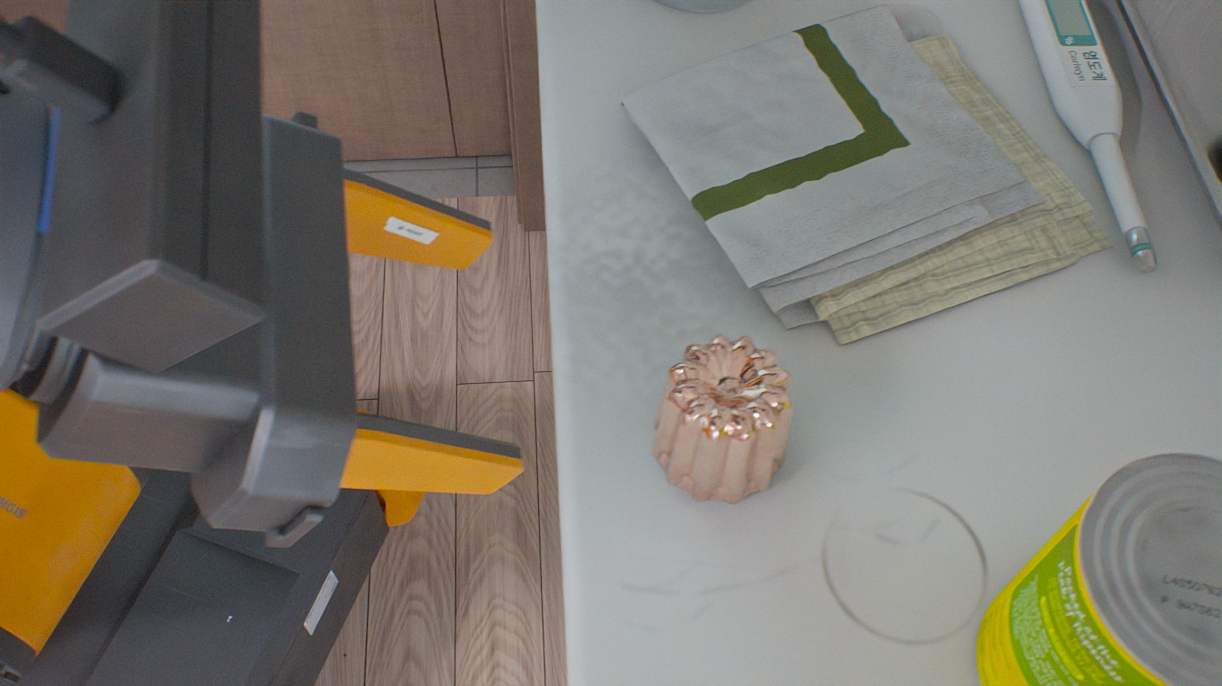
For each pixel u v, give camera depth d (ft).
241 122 0.690
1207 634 0.996
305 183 0.988
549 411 4.167
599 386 1.505
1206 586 1.020
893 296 1.571
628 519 1.403
